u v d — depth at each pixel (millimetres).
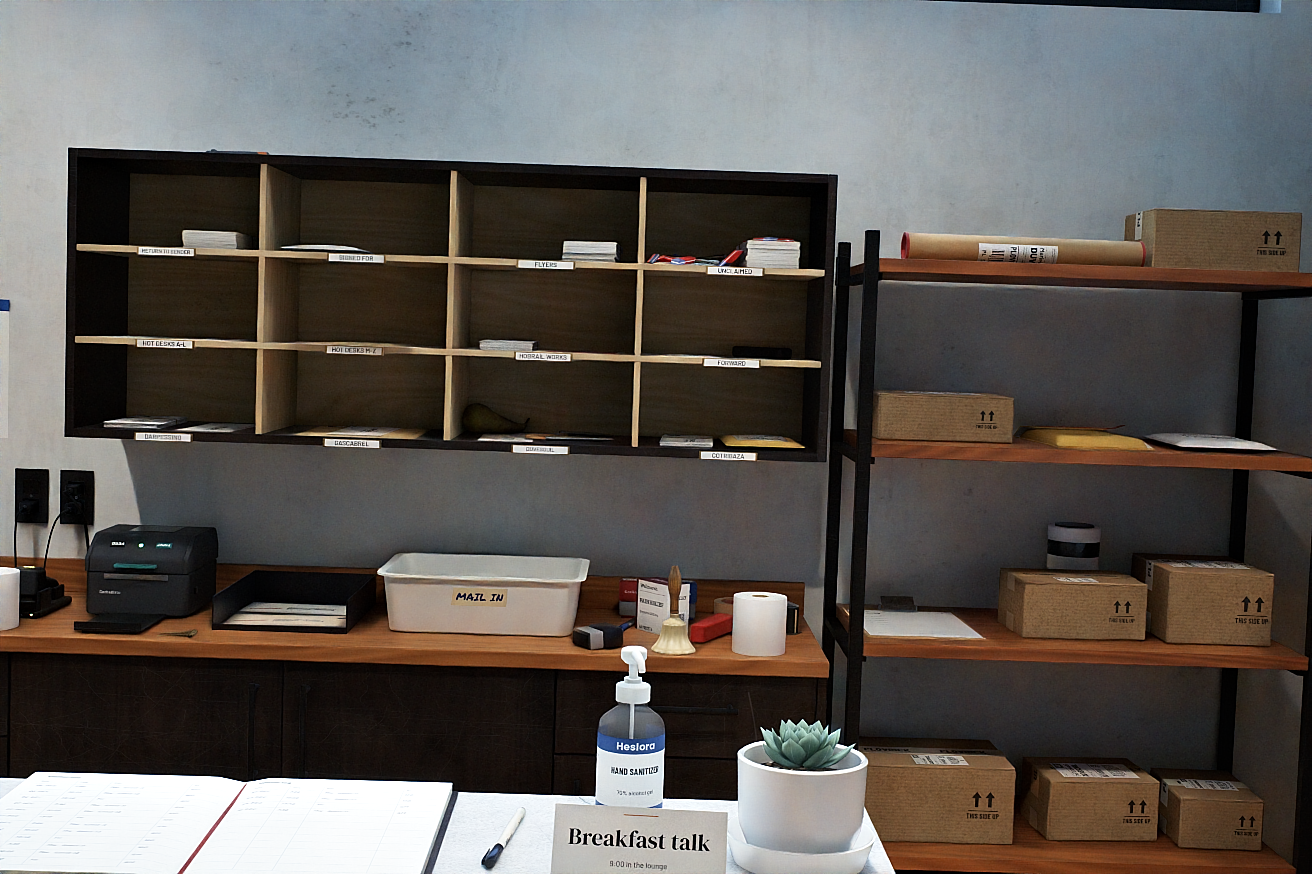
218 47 3398
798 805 1325
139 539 3212
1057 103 3420
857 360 3448
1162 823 3261
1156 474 3468
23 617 3131
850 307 3442
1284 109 3425
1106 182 3431
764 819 1338
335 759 3001
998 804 3131
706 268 3104
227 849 1328
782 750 1358
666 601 3169
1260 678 3496
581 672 2996
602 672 2996
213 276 3414
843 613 3331
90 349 3193
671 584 3018
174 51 3398
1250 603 3109
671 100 3413
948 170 3426
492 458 3454
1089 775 3206
